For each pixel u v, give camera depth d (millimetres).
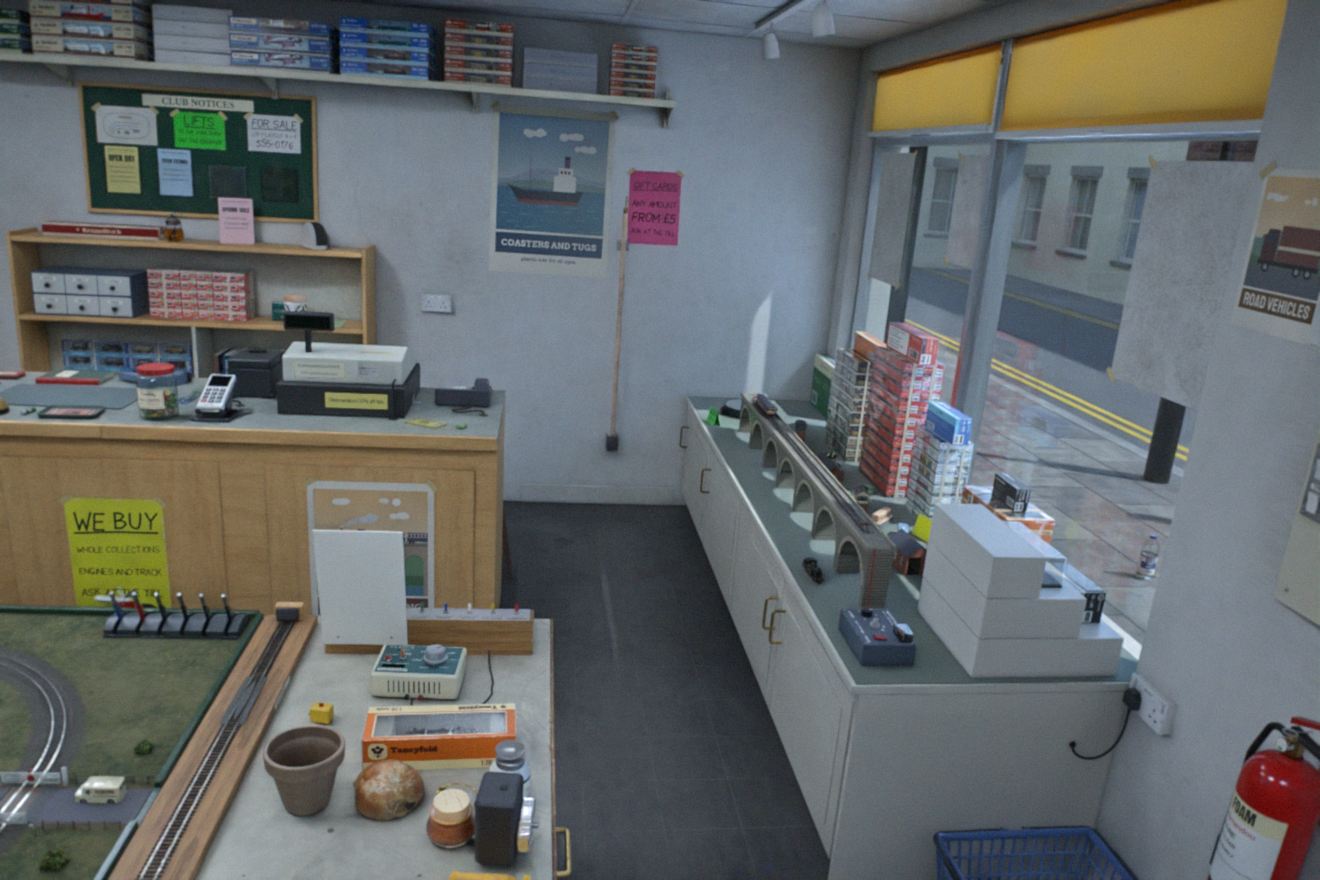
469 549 3114
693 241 4786
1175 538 2231
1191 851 2124
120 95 4244
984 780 2400
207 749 1464
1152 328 2487
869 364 3932
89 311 4302
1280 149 1933
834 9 3586
